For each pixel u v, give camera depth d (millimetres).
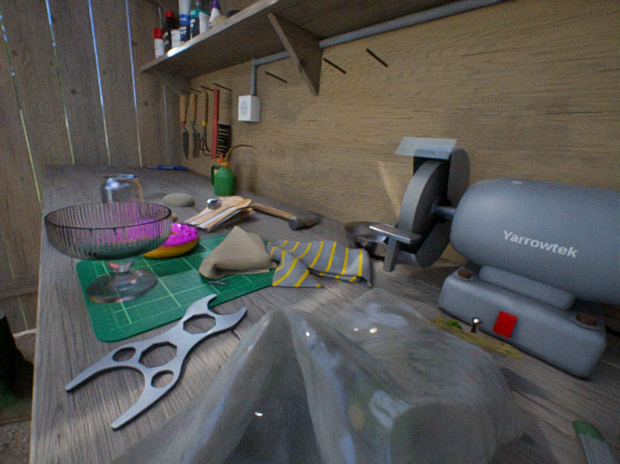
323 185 772
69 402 191
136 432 177
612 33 351
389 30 558
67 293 312
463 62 477
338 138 708
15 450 873
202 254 446
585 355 252
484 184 330
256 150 1001
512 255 293
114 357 232
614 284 243
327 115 725
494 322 304
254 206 762
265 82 905
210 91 1209
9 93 1086
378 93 606
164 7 1195
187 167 1551
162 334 256
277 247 462
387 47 576
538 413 221
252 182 1053
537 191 287
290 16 592
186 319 280
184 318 281
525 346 286
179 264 403
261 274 399
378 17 557
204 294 334
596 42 362
